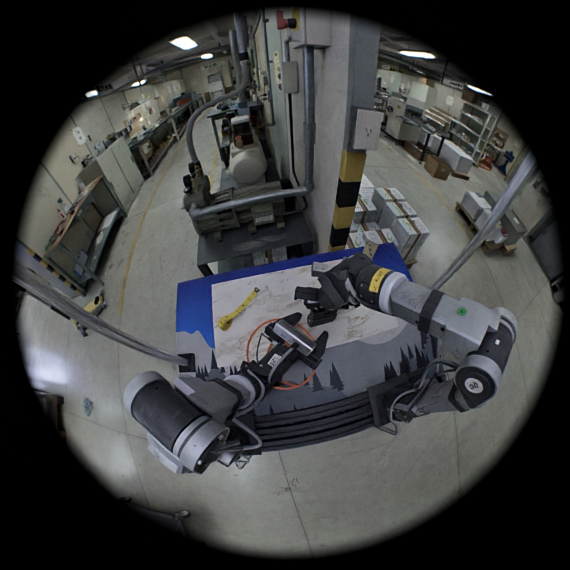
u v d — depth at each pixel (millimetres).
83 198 1157
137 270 1641
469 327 135
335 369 533
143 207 2173
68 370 1057
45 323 1330
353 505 641
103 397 1005
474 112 2016
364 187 1699
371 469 801
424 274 1477
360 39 153
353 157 479
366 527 492
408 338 556
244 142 1161
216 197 941
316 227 1040
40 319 1361
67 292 1383
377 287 246
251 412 481
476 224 1631
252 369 369
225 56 3732
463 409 153
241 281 681
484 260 1523
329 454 905
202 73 4210
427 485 600
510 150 2684
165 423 109
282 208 984
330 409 456
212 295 660
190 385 167
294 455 917
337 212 677
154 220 1984
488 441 622
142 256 1723
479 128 2192
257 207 928
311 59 294
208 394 172
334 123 463
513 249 1544
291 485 790
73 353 1171
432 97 2977
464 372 125
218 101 635
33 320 1344
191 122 648
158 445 122
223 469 847
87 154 1254
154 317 1399
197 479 773
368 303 273
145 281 1571
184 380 169
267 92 1156
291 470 857
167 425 109
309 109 471
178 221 1916
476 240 290
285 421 442
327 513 624
